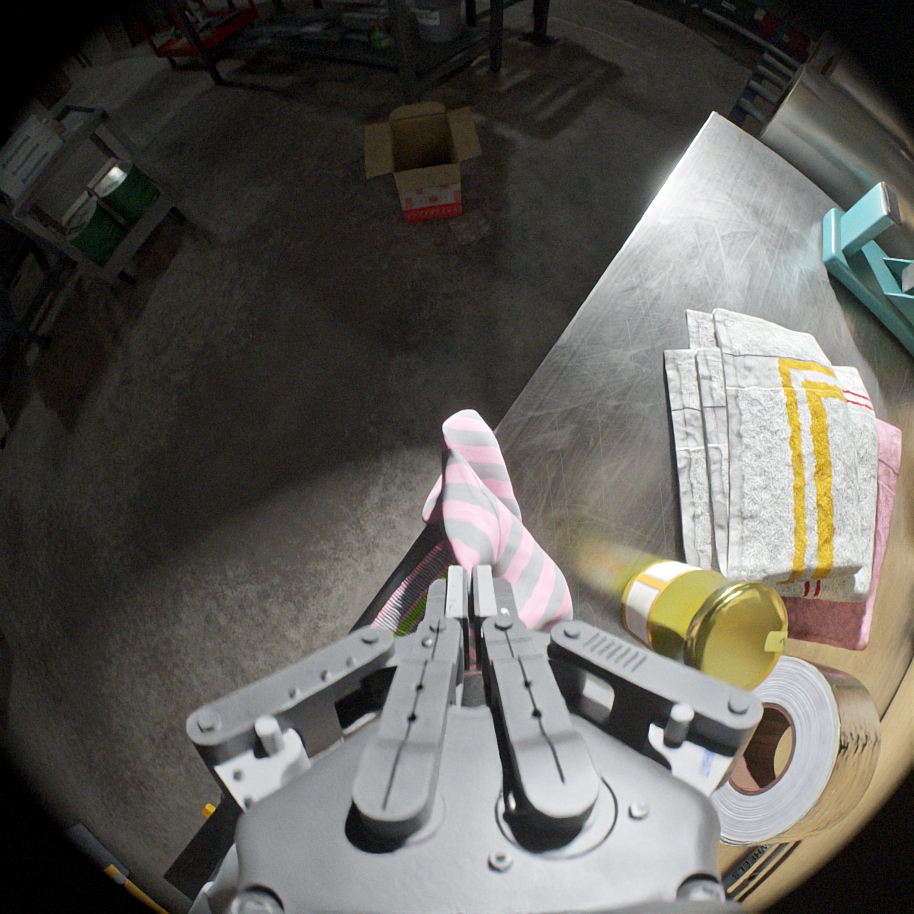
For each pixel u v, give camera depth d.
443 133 1.145
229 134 1.425
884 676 0.216
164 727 1.008
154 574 1.103
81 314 1.302
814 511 0.204
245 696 0.071
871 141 0.265
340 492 1.124
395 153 1.149
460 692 0.100
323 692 0.078
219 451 1.160
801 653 0.232
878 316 0.268
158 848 0.887
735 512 0.234
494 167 1.292
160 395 1.204
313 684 0.078
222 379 1.198
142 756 0.982
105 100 1.739
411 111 1.062
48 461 1.194
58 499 1.164
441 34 1.147
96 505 1.151
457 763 0.058
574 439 0.269
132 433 1.187
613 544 0.257
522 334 1.177
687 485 0.253
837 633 0.194
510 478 0.267
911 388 0.261
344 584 1.083
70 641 1.065
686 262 0.288
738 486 0.237
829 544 0.194
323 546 1.102
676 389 0.266
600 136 1.313
